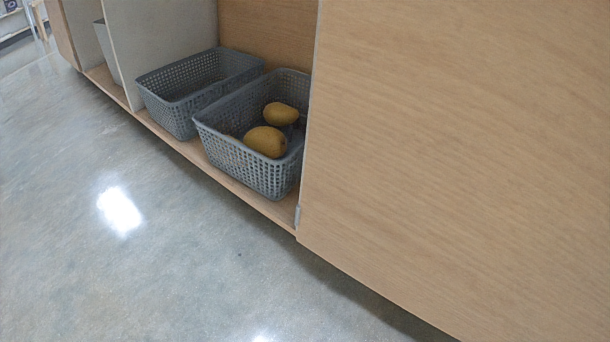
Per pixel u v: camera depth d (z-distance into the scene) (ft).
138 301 1.536
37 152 2.546
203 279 1.717
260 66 2.353
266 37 2.501
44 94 3.708
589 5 0.255
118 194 2.194
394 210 0.924
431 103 0.631
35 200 2.024
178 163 2.530
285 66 2.575
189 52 2.691
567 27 0.314
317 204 1.205
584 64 0.322
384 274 1.181
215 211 2.147
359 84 0.740
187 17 2.428
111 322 1.391
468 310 0.934
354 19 0.631
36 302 1.341
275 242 1.974
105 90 2.888
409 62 0.608
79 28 2.968
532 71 0.417
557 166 0.466
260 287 1.709
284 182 1.635
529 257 0.628
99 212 2.028
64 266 1.610
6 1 7.144
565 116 0.404
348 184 1.005
